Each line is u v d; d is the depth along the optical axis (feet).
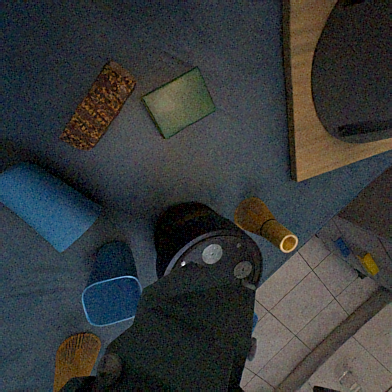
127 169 1.074
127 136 1.028
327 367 5.754
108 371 0.211
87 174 1.030
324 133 1.276
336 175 1.482
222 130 1.151
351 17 1.001
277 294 5.158
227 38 1.023
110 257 1.017
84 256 1.153
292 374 6.230
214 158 1.186
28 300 1.139
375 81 0.963
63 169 0.995
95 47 0.893
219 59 1.041
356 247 3.261
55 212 0.862
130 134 1.029
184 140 1.109
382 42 0.926
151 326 0.269
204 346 0.261
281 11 1.058
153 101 0.942
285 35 1.072
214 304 0.347
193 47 0.994
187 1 0.937
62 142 0.961
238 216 1.302
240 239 0.899
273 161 1.304
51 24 0.843
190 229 0.895
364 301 6.257
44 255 1.091
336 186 1.512
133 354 0.218
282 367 6.083
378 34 0.934
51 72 0.878
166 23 0.937
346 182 1.526
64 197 0.885
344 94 1.061
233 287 0.449
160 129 0.985
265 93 1.157
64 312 1.217
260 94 1.151
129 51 0.929
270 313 5.290
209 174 1.208
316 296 5.604
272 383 6.147
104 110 0.935
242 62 1.075
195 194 1.221
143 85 0.982
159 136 1.069
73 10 0.848
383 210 2.662
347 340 5.831
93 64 0.907
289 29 1.043
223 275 0.509
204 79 1.049
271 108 1.193
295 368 6.265
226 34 1.017
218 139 1.160
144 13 0.906
